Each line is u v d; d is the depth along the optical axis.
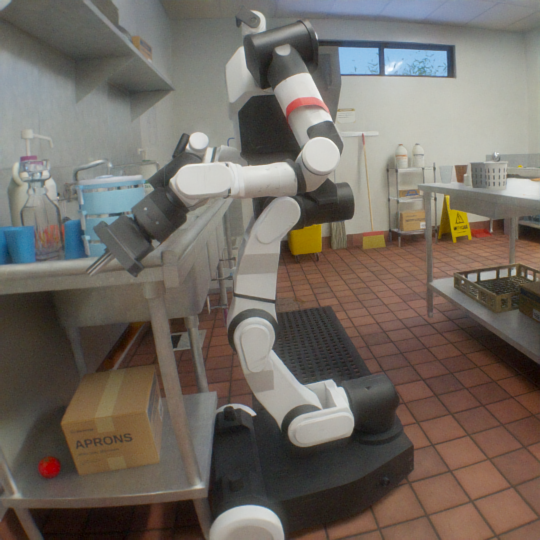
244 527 0.938
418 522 1.109
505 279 2.624
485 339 2.354
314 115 0.852
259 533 0.955
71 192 1.519
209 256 1.846
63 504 0.842
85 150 1.900
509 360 2.084
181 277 0.874
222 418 1.336
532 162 5.642
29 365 1.195
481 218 5.682
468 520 1.101
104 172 2.090
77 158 1.796
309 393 1.265
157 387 1.255
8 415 1.006
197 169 0.740
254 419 1.400
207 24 4.348
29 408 1.137
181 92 4.372
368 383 1.299
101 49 1.648
